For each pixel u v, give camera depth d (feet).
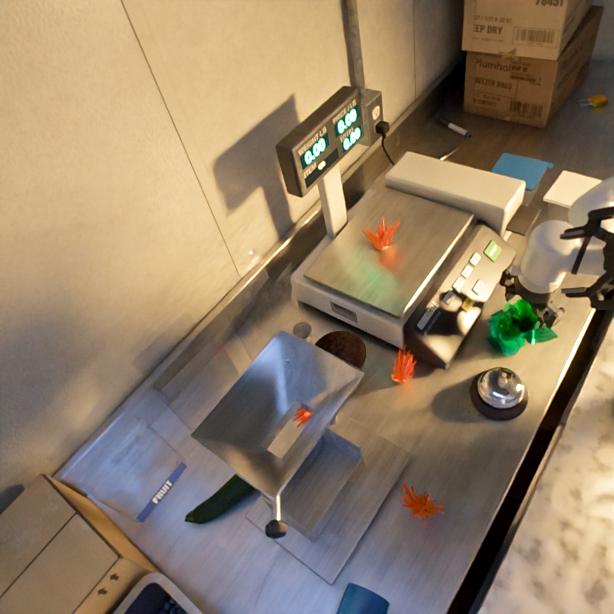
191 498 3.094
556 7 3.954
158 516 3.056
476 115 5.180
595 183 3.856
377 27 3.988
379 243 3.569
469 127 5.064
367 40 3.947
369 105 3.996
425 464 2.965
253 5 2.895
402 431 3.125
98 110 2.385
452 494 2.826
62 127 2.276
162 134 2.738
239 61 2.977
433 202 3.838
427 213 3.771
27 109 2.121
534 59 4.400
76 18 2.137
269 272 3.938
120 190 2.659
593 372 3.253
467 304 3.401
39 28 2.034
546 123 4.789
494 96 4.900
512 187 3.660
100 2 2.192
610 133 4.607
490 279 3.554
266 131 3.409
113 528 2.899
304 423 3.285
